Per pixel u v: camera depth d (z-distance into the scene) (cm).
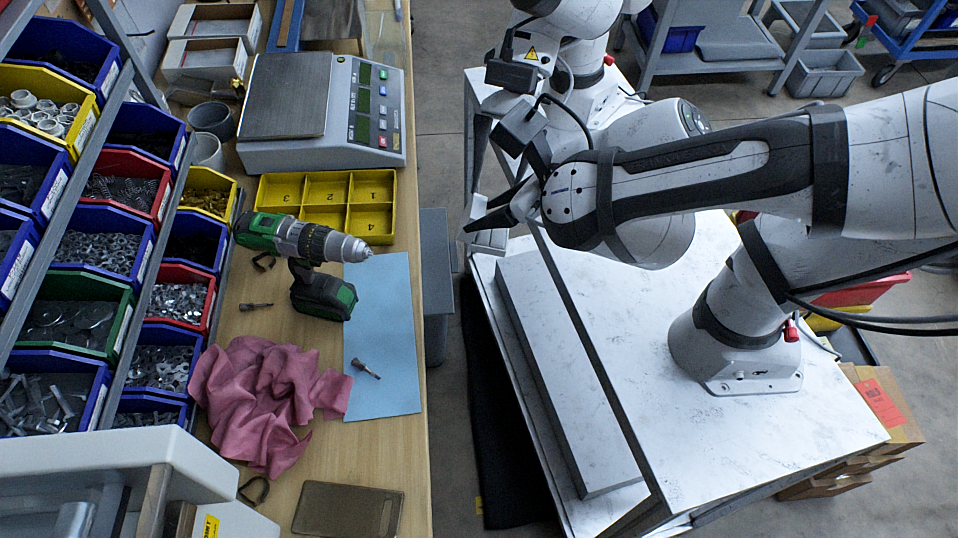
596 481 142.2
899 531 159.6
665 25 238.6
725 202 42.0
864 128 37.6
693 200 42.9
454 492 163.7
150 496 37.4
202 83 128.6
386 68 129.5
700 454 81.7
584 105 119.0
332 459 81.6
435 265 159.7
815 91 275.1
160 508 37.2
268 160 110.5
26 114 71.7
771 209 41.2
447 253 162.4
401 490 79.2
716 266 102.3
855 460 136.1
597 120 124.8
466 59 292.6
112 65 79.8
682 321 90.0
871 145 37.0
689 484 79.1
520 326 171.4
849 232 41.0
